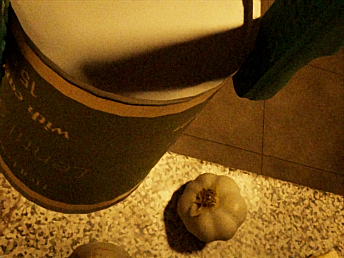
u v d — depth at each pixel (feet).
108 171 0.612
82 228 1.268
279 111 5.058
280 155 4.848
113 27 0.503
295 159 4.873
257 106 5.015
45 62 0.464
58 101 0.501
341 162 4.995
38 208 1.261
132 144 0.547
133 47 0.496
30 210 1.254
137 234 1.298
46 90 0.501
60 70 0.458
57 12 0.496
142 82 0.478
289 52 0.488
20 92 0.549
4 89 0.599
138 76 0.480
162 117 0.503
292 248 1.391
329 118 5.181
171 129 0.549
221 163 4.651
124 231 1.292
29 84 0.520
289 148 4.907
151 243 1.297
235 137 4.803
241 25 0.543
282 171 4.781
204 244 1.332
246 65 0.564
